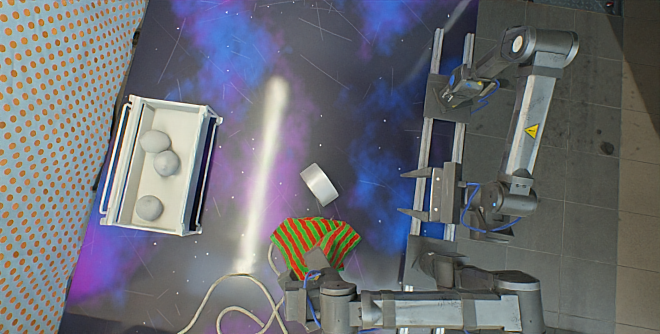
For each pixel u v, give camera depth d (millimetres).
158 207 859
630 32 2035
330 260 796
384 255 932
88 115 886
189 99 999
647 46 2021
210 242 934
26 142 707
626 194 1880
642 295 1796
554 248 1832
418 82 1012
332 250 826
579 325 1770
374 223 945
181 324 900
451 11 1049
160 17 1039
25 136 702
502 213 597
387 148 979
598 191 1882
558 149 1918
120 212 853
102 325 898
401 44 1030
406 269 901
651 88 1979
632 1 2067
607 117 1950
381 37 1034
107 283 915
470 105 969
